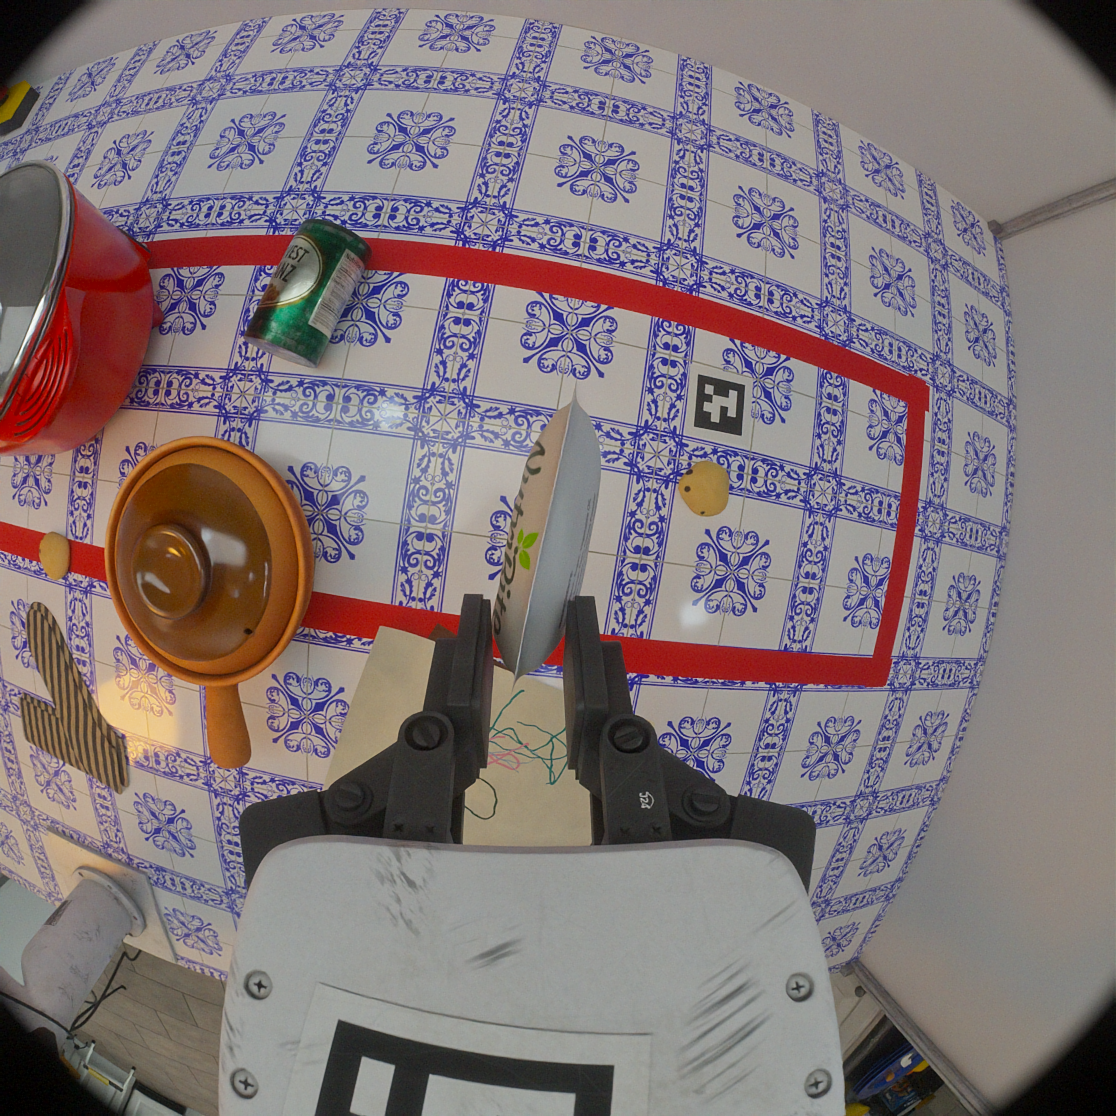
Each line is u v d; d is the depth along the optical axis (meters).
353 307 0.406
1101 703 0.355
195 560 0.295
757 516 0.482
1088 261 0.364
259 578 0.329
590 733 0.111
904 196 0.486
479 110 0.401
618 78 0.418
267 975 0.051
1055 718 0.422
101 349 0.273
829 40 0.326
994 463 0.539
